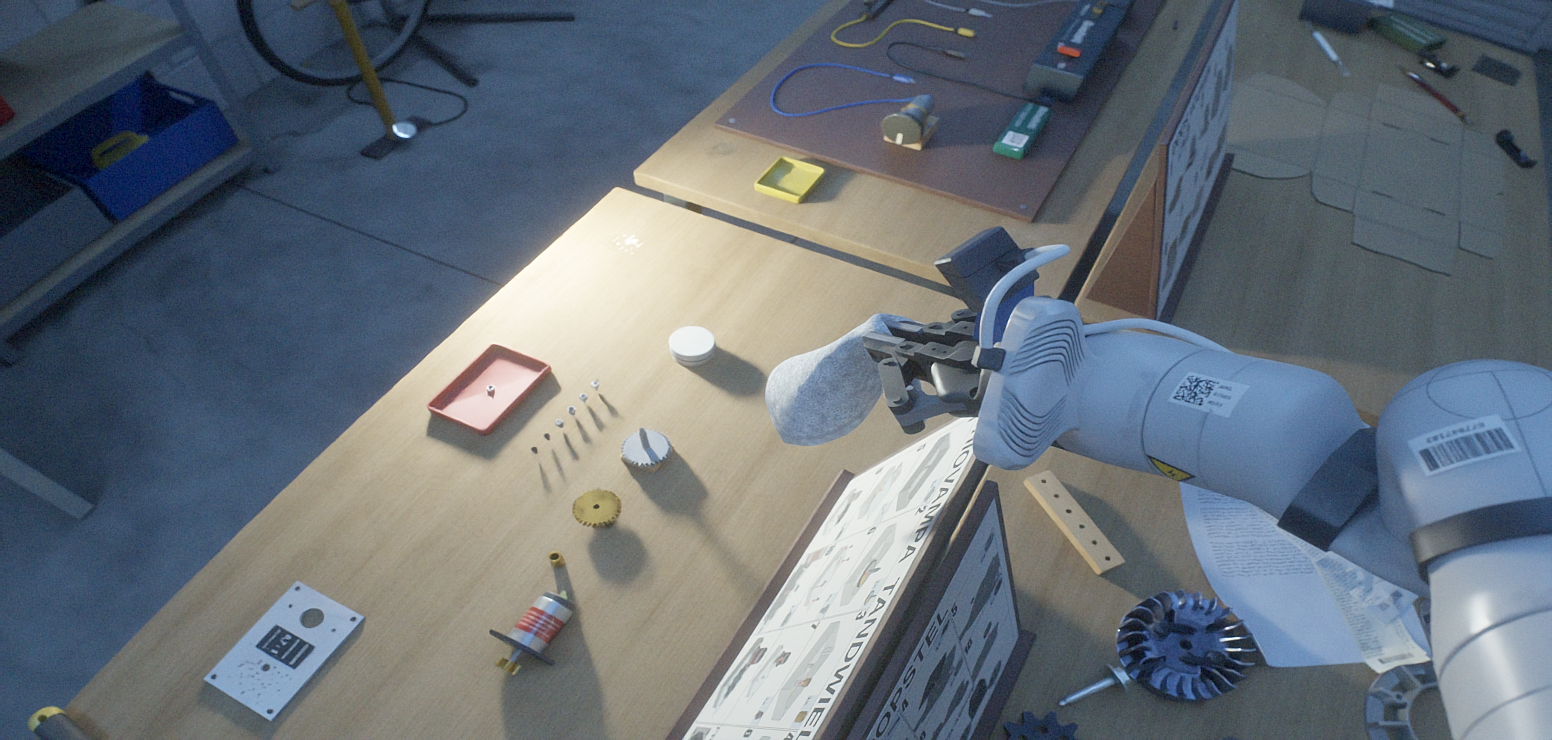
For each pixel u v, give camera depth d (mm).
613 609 837
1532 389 256
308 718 758
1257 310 1109
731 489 925
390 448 945
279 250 2184
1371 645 823
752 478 934
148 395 1887
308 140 2469
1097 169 1280
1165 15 1581
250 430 1838
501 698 779
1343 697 791
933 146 1286
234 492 1741
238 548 863
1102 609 849
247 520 1702
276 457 1798
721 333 1061
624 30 2867
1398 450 268
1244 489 338
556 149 2461
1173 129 865
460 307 2076
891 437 972
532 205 2310
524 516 898
